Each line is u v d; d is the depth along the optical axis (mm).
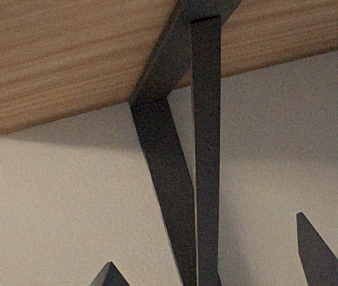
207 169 254
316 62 375
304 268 111
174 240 340
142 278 337
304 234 121
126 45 222
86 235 335
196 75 216
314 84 373
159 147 345
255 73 366
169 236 339
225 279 346
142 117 346
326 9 252
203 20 200
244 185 356
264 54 321
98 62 235
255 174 358
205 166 252
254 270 350
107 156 343
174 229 341
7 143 334
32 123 325
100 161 342
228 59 307
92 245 335
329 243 361
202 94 223
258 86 366
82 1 161
